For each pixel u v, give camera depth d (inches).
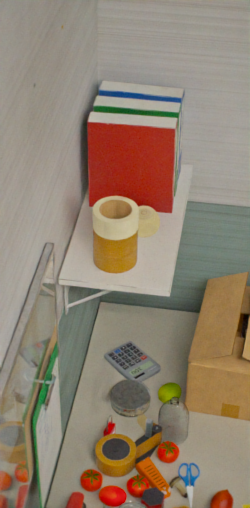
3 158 63.31
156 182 91.90
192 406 101.58
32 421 78.74
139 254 89.09
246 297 105.46
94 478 92.99
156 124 88.32
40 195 76.14
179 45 94.25
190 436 99.47
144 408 101.26
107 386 104.83
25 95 67.53
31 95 69.36
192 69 95.69
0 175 63.00
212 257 110.35
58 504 92.53
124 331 111.64
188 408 101.91
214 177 103.43
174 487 94.33
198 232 108.39
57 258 86.19
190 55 94.75
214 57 94.49
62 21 77.36
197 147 101.37
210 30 92.74
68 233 90.42
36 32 68.76
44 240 79.57
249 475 95.58
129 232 84.62
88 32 89.65
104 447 95.16
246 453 97.78
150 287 85.48
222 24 92.15
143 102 91.41
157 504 90.49
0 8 58.55
